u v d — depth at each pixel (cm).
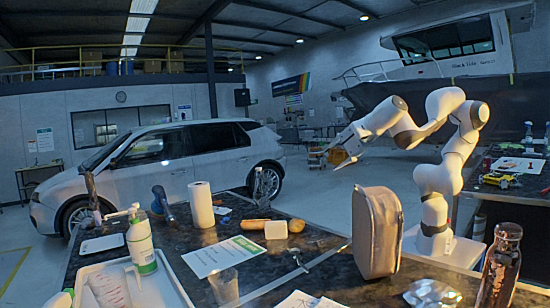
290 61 1339.8
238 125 385.7
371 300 58.8
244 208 149.4
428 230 90.5
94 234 113.9
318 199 396.3
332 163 667.1
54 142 497.0
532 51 481.2
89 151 551.9
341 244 93.5
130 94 613.6
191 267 84.8
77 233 114.1
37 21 537.0
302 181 524.1
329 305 57.7
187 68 1553.2
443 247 87.4
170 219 123.8
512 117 320.8
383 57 897.3
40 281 172.6
